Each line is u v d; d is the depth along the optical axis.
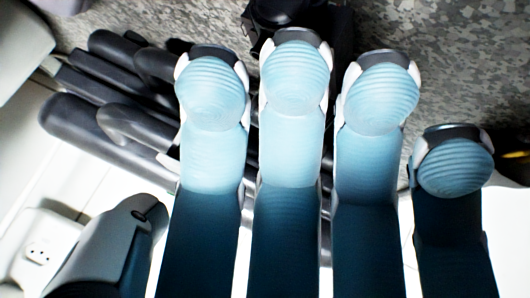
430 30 0.160
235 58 0.079
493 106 0.189
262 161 0.106
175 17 0.262
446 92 0.196
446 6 0.145
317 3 0.134
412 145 0.276
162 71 0.247
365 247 0.096
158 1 0.252
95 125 0.295
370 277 0.093
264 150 0.103
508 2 0.132
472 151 0.066
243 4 0.207
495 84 0.173
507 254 0.596
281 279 0.095
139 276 0.084
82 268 0.076
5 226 0.407
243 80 0.080
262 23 0.129
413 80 0.072
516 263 0.594
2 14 0.358
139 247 0.093
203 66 0.075
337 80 0.165
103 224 0.095
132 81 0.304
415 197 0.088
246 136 0.100
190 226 0.098
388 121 0.074
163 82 0.294
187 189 0.103
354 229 0.098
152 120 0.239
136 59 0.256
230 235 0.101
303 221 0.103
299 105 0.083
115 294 0.075
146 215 0.114
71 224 0.514
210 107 0.077
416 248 0.096
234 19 0.227
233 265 0.100
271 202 0.105
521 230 0.605
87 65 0.302
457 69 0.175
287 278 0.095
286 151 0.099
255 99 0.241
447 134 0.068
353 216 0.100
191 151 0.097
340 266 0.097
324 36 0.142
